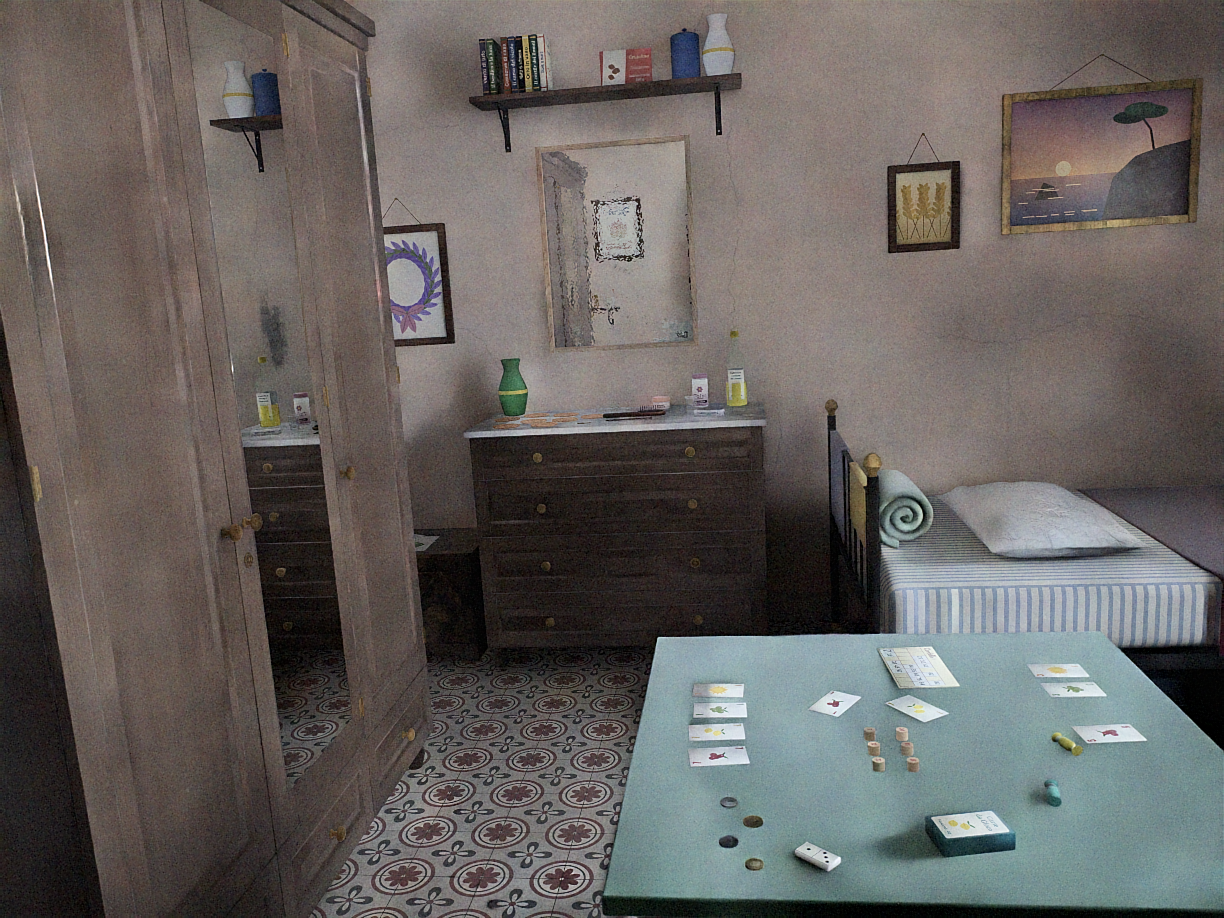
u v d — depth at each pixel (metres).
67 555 1.411
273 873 1.976
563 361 3.962
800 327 3.821
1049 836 1.145
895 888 1.067
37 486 1.354
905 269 3.732
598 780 2.841
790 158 3.708
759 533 3.475
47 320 1.395
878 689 1.570
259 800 1.931
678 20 3.665
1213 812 1.173
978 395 3.786
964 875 1.082
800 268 3.779
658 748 1.419
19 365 1.330
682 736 1.451
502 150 3.835
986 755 1.341
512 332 3.966
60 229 1.423
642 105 3.738
